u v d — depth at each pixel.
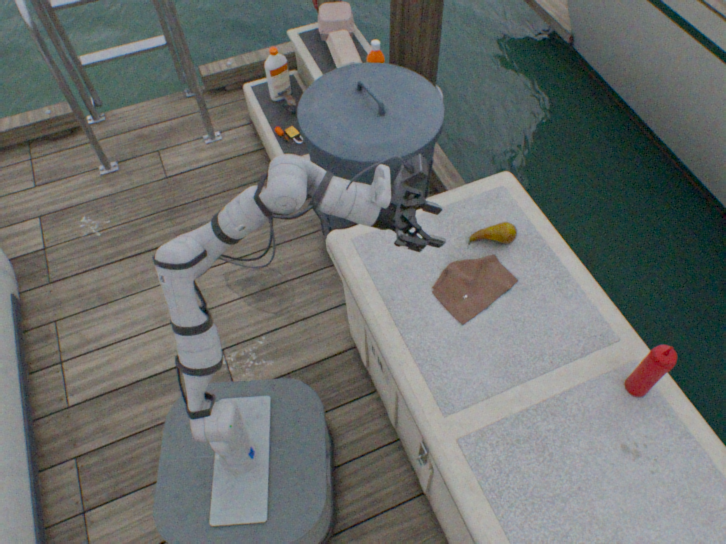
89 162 2.684
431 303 1.546
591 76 3.657
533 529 1.233
